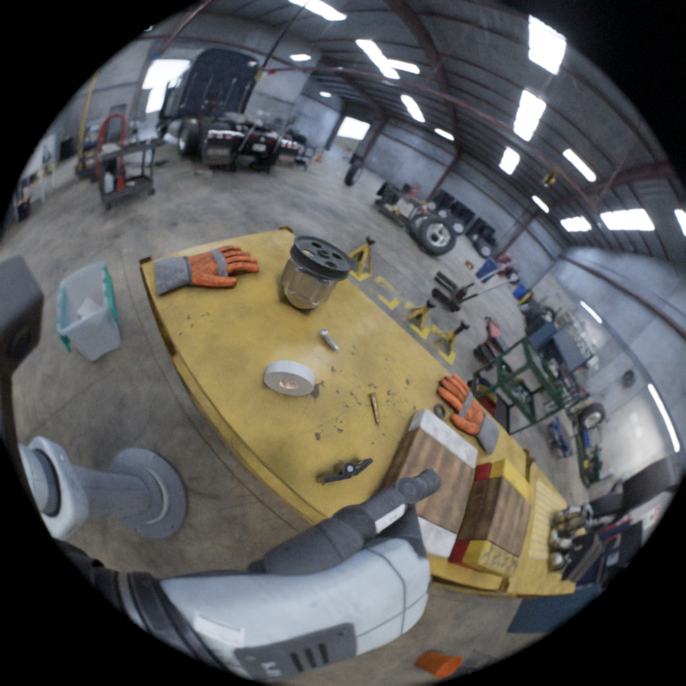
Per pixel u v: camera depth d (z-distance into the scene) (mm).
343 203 4571
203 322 332
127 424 654
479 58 2221
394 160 17733
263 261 510
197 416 920
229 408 272
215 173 3039
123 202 1466
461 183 15549
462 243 10937
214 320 346
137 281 1135
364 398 393
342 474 249
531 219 12757
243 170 3691
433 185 17133
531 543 257
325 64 6682
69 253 738
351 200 5136
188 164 2958
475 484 347
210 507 659
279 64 5344
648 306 2432
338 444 313
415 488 90
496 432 457
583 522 188
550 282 8386
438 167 15893
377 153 18167
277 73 5951
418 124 13793
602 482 1854
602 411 2860
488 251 11373
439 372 546
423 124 12830
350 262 427
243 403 287
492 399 1852
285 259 555
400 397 432
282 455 265
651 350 1983
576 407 4581
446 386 495
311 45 4724
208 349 309
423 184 17607
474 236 16257
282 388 315
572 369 2747
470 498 323
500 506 252
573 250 10695
